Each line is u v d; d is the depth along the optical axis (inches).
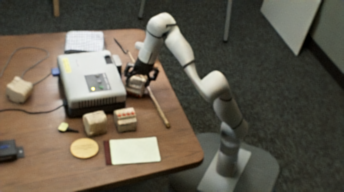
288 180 125.04
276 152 131.38
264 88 149.30
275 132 136.57
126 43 108.93
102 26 165.49
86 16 168.84
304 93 149.04
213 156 112.12
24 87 92.61
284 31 167.33
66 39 103.94
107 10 172.36
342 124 140.84
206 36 165.93
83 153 85.45
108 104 92.03
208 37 165.62
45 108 92.97
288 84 151.45
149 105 95.60
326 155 132.03
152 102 96.26
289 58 160.71
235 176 108.02
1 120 90.04
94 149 86.26
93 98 90.00
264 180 108.41
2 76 98.34
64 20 166.22
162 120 92.99
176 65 153.92
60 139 87.83
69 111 90.53
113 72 94.95
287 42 166.00
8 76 98.47
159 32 86.73
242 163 110.78
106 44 108.13
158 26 86.25
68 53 102.15
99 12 171.12
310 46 163.58
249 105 143.48
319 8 157.03
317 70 157.35
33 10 168.88
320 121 141.01
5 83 96.98
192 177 107.45
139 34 111.64
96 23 166.43
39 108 92.86
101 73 94.40
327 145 134.63
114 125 91.17
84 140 87.56
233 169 106.33
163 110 94.91
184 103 142.02
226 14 176.19
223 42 164.05
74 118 91.69
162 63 154.10
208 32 167.64
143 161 85.42
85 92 90.42
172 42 86.75
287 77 153.79
